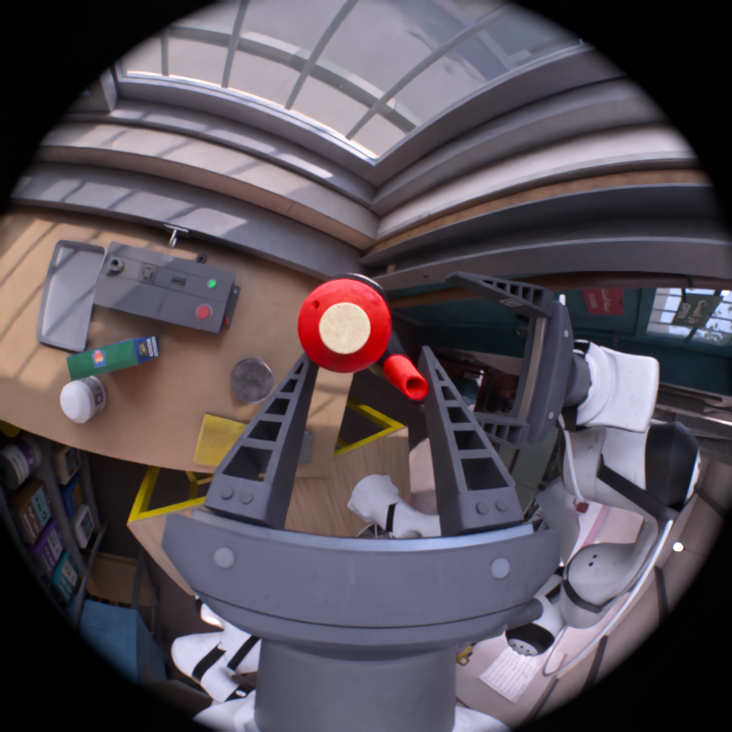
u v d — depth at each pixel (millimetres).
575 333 901
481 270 268
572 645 1826
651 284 149
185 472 1163
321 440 573
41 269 173
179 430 395
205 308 342
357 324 89
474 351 1443
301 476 557
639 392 117
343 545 60
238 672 192
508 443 162
